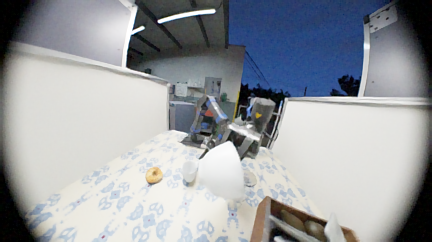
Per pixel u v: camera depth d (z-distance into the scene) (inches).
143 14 33.26
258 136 6.30
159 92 24.37
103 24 6.79
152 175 10.83
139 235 3.48
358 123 4.53
